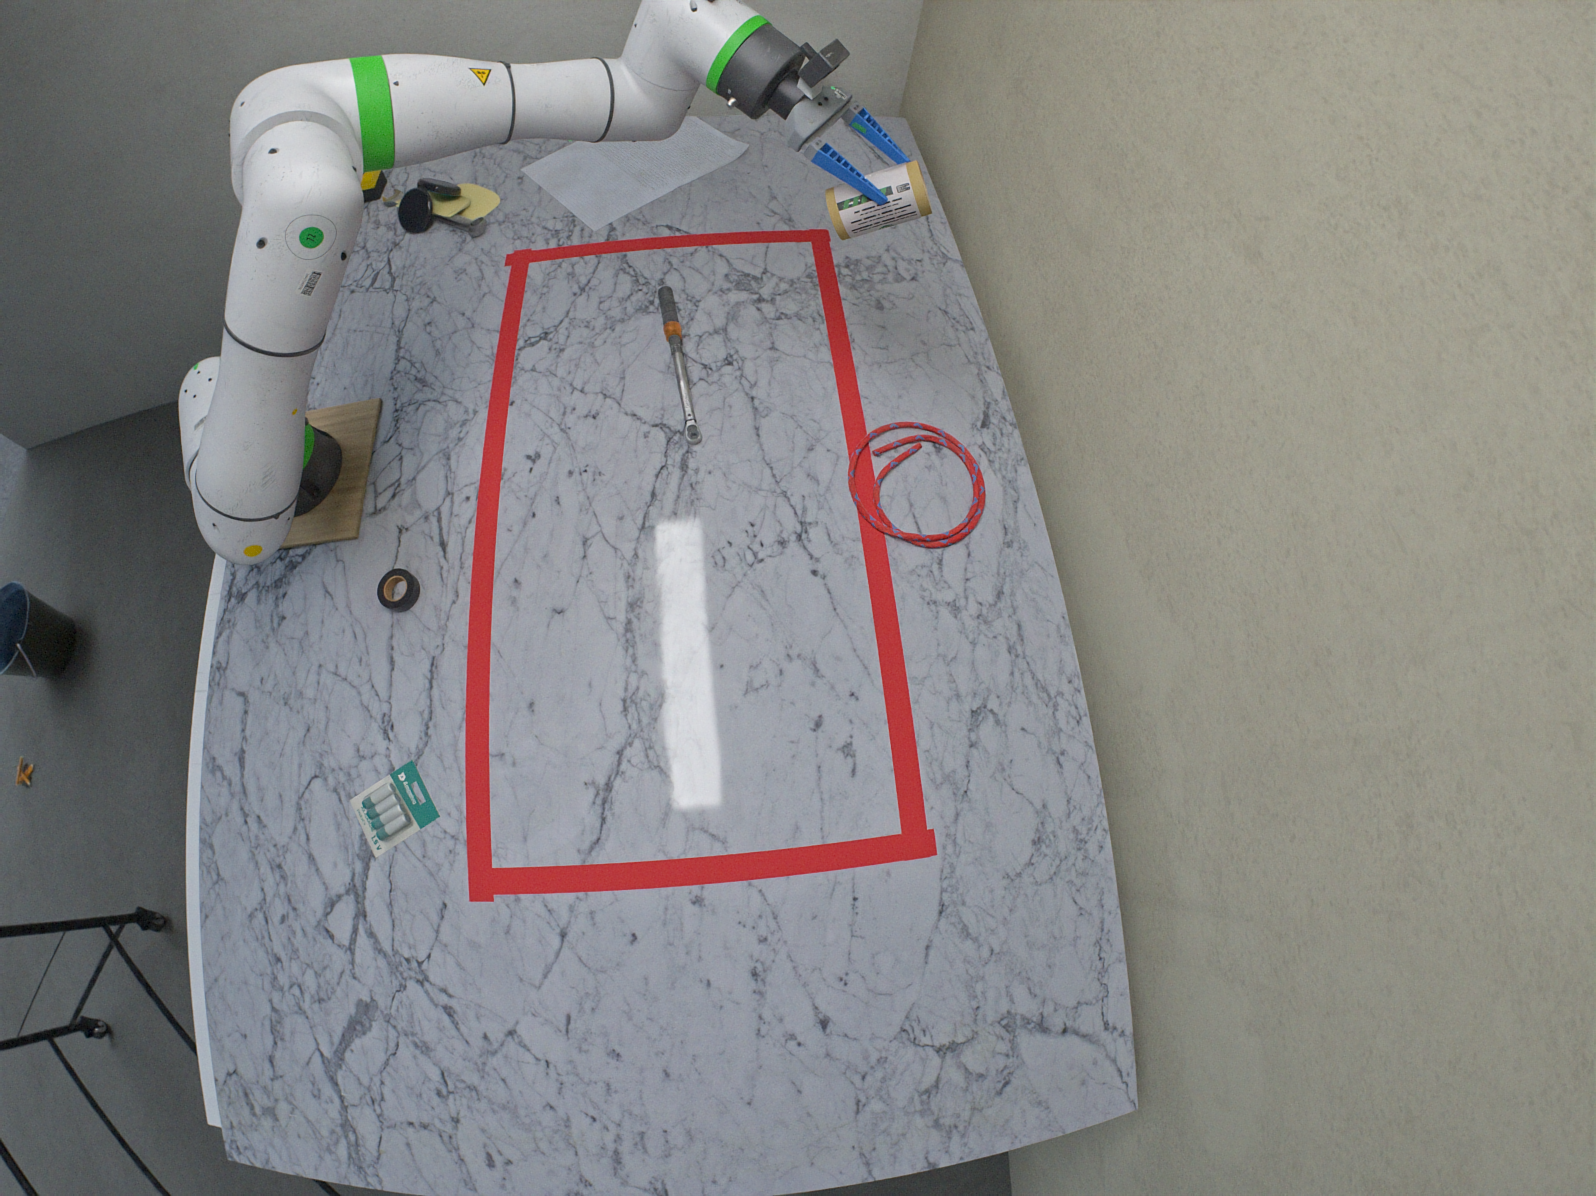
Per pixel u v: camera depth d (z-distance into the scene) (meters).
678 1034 0.657
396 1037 0.624
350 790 0.718
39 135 0.736
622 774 0.751
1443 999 0.308
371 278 0.987
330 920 0.663
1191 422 0.611
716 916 0.705
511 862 0.708
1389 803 0.389
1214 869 0.614
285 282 0.409
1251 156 0.438
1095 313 0.753
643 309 0.976
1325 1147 0.388
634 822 0.734
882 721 0.790
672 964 0.684
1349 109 0.322
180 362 1.582
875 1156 0.616
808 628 0.822
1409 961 0.348
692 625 0.815
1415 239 0.307
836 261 1.032
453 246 1.015
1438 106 0.250
